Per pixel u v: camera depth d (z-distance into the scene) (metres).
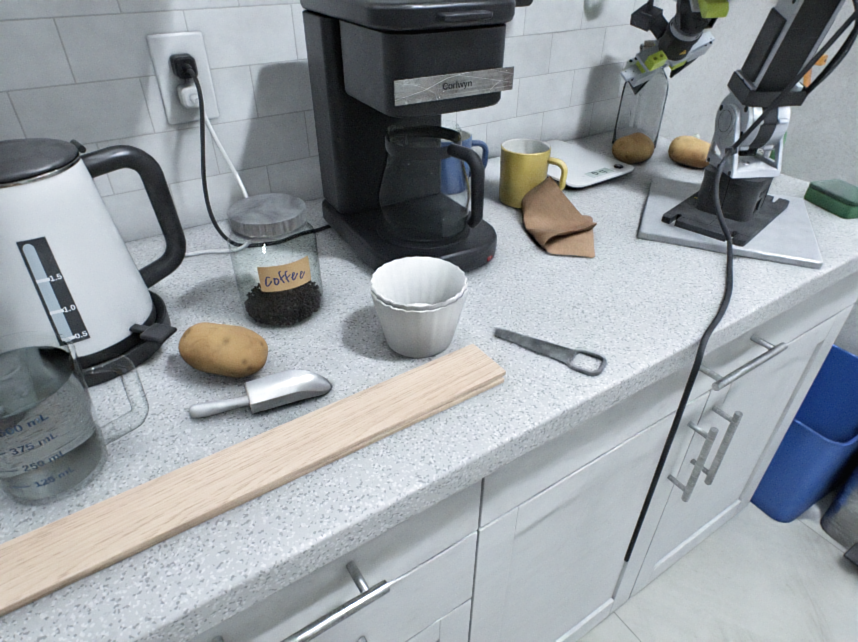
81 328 0.553
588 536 0.892
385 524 0.471
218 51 0.786
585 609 1.087
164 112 0.786
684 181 1.055
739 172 0.823
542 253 0.817
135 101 0.760
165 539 0.430
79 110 0.730
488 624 0.816
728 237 0.795
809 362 1.100
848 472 1.533
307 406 0.553
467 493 0.593
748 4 1.388
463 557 0.663
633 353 0.624
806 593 1.322
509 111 1.124
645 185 1.038
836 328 1.067
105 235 0.559
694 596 1.316
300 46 0.843
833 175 1.473
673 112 1.433
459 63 0.610
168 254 0.655
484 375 0.574
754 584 1.340
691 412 0.851
